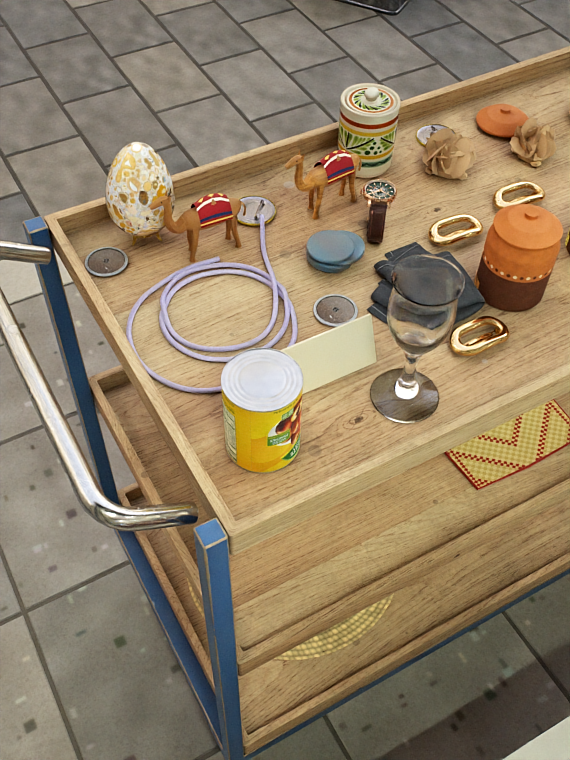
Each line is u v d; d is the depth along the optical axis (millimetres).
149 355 928
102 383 1278
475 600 1426
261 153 1117
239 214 1075
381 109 1064
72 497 1771
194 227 984
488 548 1488
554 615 1624
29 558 1682
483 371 920
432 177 1133
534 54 2896
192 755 1454
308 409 884
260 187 1114
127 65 2817
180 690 1523
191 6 3072
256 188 1113
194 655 1373
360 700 1517
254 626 1058
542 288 961
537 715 1506
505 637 1595
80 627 1594
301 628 1028
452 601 1424
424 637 1355
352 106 1067
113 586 1647
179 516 771
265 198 1094
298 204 1093
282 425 780
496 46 2932
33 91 2712
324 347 883
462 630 1411
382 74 2808
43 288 1084
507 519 1127
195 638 1348
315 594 1086
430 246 1046
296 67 2827
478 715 1504
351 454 849
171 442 838
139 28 2967
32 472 1809
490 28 3001
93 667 1547
